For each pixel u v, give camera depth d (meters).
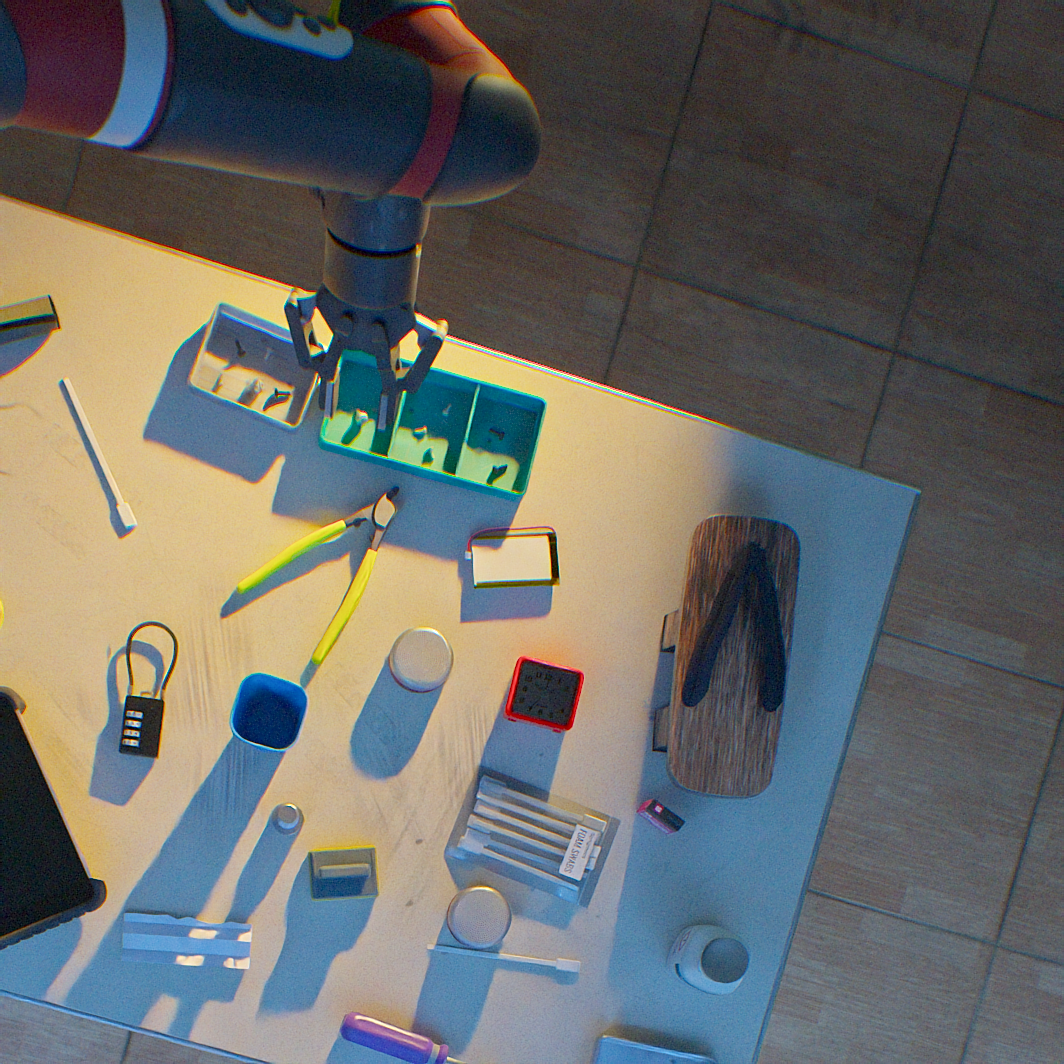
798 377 2.363
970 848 2.413
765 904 1.575
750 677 1.511
